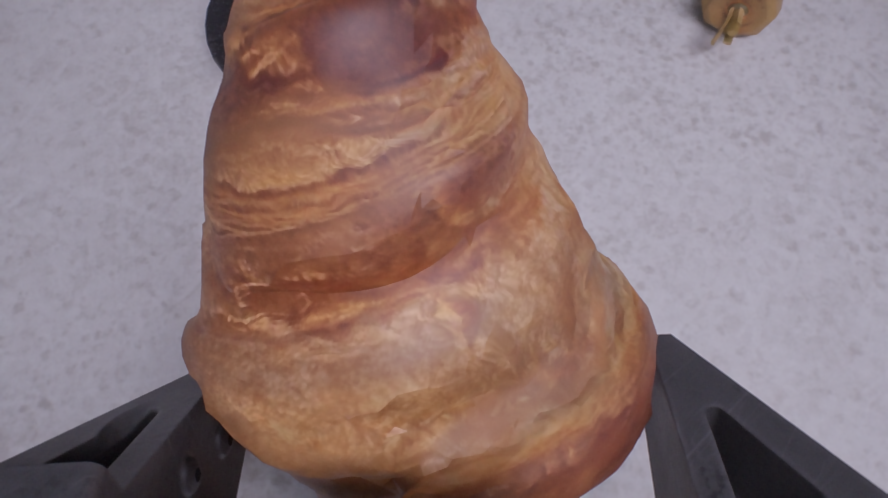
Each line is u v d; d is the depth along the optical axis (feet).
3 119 1.038
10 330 0.906
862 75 1.016
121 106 1.040
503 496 0.317
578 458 0.324
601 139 0.988
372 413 0.314
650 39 1.055
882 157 0.961
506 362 0.325
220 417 0.350
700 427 0.365
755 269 0.903
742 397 0.376
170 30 1.094
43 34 1.100
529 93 1.024
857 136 0.976
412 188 0.291
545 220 0.330
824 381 0.843
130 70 1.066
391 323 0.310
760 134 0.983
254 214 0.307
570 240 0.342
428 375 0.310
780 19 1.061
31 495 0.279
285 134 0.291
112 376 0.877
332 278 0.303
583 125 0.999
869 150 0.966
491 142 0.303
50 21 1.110
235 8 0.312
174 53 1.076
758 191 0.947
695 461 0.350
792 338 0.866
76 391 0.871
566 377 0.340
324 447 0.323
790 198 0.942
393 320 0.310
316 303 0.314
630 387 0.347
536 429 0.330
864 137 0.975
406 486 0.332
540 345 0.333
